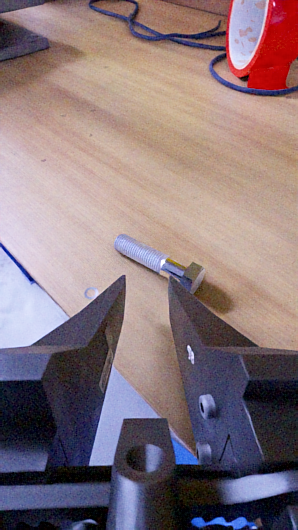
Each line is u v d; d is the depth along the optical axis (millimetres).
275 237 170
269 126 251
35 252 163
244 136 241
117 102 279
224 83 300
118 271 155
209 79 313
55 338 74
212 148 229
